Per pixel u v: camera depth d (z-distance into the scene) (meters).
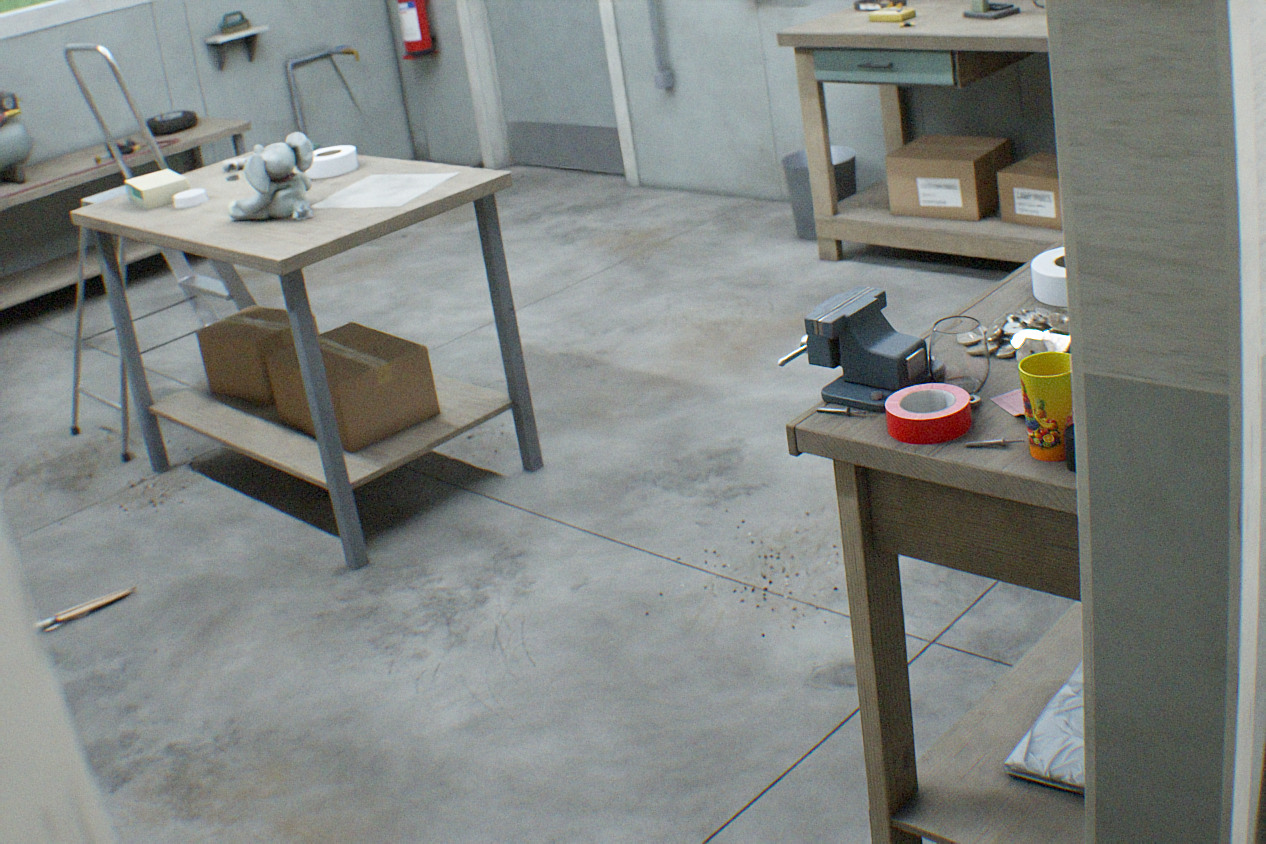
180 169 7.032
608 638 3.192
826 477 3.803
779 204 6.291
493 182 3.878
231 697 3.116
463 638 3.268
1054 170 4.934
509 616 3.340
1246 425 1.233
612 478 3.982
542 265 5.939
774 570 3.381
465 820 2.615
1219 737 1.319
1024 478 1.844
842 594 3.231
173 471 4.392
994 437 1.965
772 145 6.294
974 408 2.064
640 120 6.803
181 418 4.226
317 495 4.111
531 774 2.736
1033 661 2.568
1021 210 4.980
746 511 3.688
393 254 6.389
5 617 0.441
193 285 4.959
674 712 2.882
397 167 4.158
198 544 3.885
